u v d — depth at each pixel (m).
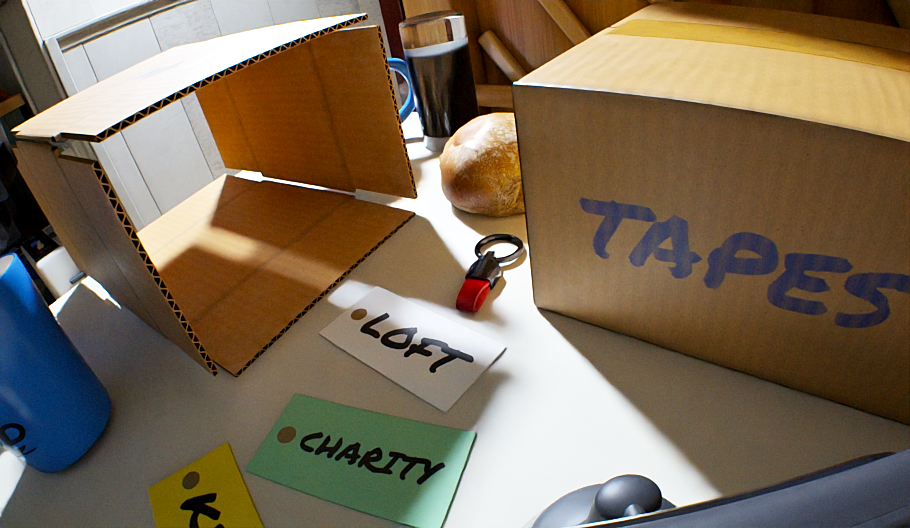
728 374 0.220
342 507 0.199
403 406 0.241
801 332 0.183
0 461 0.236
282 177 0.474
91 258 0.316
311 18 1.523
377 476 0.209
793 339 0.187
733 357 0.214
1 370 0.183
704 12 0.287
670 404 0.214
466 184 0.351
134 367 0.294
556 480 0.195
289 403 0.251
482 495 0.195
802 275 0.169
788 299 0.179
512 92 0.206
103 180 0.186
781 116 0.144
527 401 0.231
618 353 0.244
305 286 0.329
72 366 0.228
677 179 0.183
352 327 0.292
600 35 0.254
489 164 0.342
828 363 0.182
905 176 0.125
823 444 0.177
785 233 0.165
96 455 0.236
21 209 2.457
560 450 0.206
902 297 0.145
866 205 0.139
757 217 0.170
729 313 0.202
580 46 0.238
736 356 0.213
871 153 0.130
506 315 0.281
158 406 0.263
